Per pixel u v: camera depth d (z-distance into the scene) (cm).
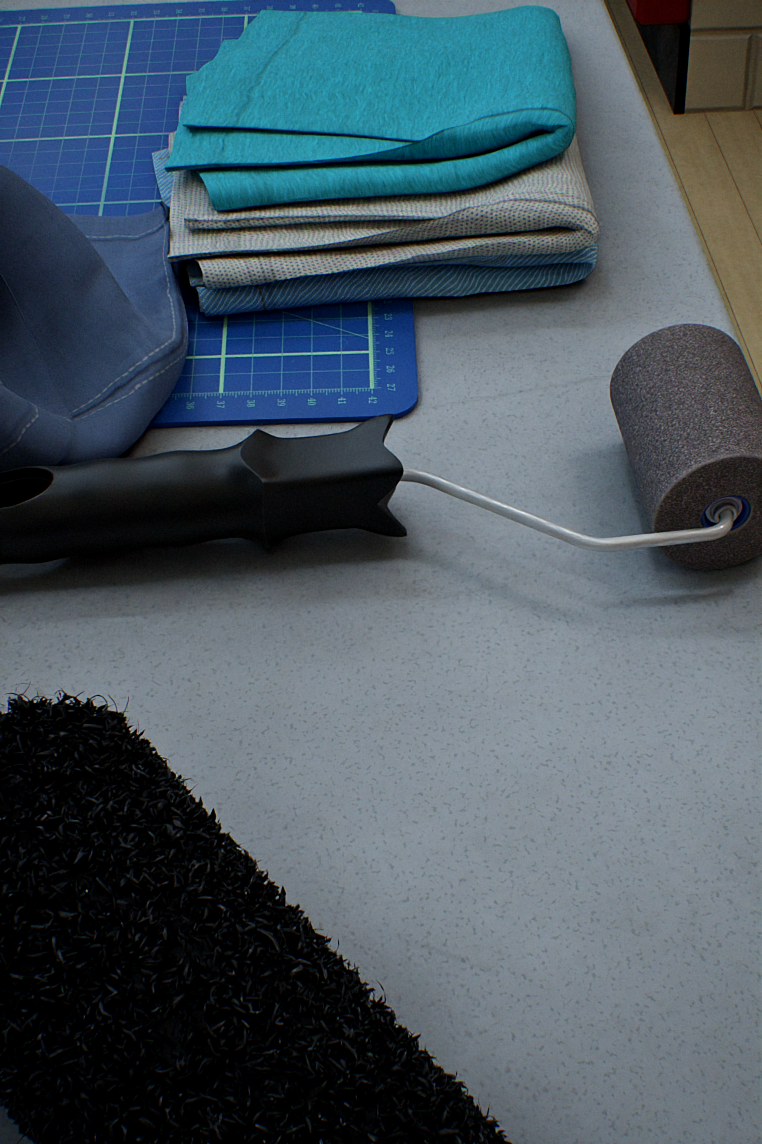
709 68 220.0
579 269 71.9
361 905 52.2
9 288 65.7
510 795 54.9
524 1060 48.7
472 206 71.6
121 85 83.0
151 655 59.0
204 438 66.2
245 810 54.6
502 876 52.9
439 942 51.3
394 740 56.4
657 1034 49.1
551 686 57.9
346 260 69.7
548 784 55.2
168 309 69.5
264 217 71.5
